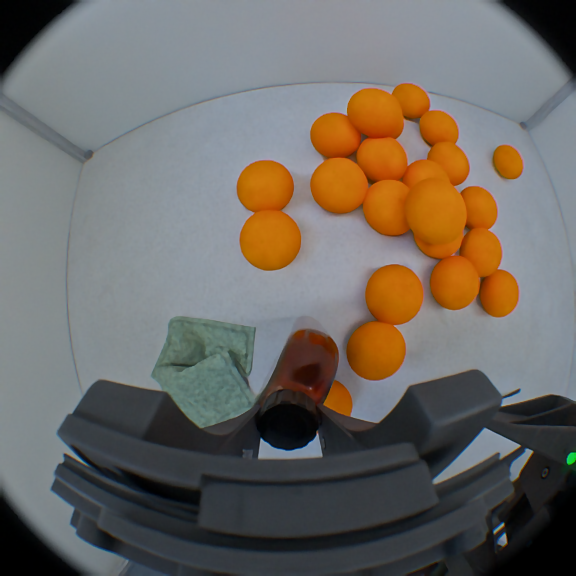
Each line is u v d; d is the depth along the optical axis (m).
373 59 0.269
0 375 0.132
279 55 0.268
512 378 0.283
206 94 0.338
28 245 0.239
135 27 0.121
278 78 0.328
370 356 0.242
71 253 0.356
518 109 0.257
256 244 0.257
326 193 0.267
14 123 0.112
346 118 0.260
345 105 0.336
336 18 0.180
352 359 0.260
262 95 0.348
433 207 0.191
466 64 0.206
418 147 0.323
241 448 0.076
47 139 0.227
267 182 0.260
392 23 0.169
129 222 0.347
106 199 0.356
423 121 0.281
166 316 0.330
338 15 0.172
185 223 0.338
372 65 0.285
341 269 0.319
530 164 0.303
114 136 0.359
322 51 0.260
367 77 0.321
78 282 0.349
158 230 0.341
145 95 0.285
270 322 0.320
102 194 0.358
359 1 0.135
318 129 0.273
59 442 0.215
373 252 0.318
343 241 0.321
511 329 0.291
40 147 0.217
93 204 0.358
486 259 0.243
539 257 0.292
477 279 0.237
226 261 0.329
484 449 0.275
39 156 0.223
